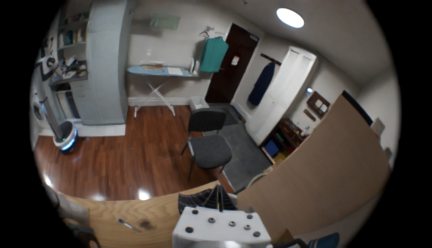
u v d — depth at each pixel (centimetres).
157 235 27.2
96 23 50.5
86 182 59.4
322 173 21.0
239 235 5.1
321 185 20.2
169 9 123.0
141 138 155.7
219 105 317.2
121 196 79.0
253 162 196.3
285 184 31.9
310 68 129.4
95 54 72.6
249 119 269.2
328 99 130.1
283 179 33.0
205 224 6.3
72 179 44.3
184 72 186.5
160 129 185.3
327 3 24.8
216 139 148.7
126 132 150.0
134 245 16.9
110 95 115.7
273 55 219.1
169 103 241.8
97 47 69.6
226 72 260.6
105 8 46.1
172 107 238.2
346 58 63.0
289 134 170.3
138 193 93.6
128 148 132.4
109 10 51.3
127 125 160.5
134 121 173.6
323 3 28.1
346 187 12.1
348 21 20.7
